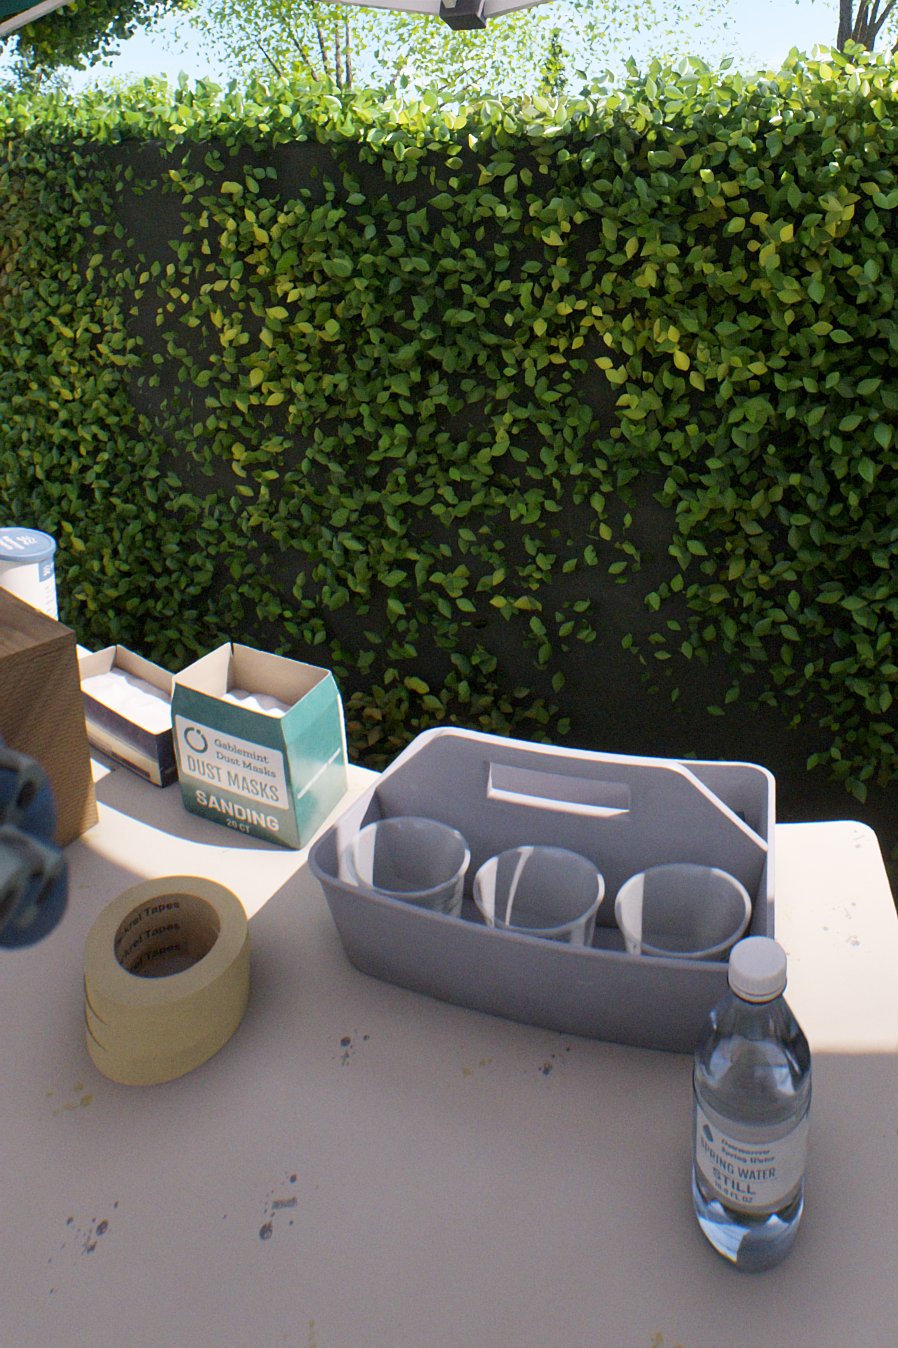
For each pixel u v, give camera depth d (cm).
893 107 104.6
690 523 83.8
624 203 101.6
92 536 90.9
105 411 101.2
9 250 115.3
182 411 101.6
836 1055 16.0
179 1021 12.9
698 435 88.8
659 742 73.9
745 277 95.7
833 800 65.6
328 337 102.3
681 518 84.8
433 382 97.7
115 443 101.7
